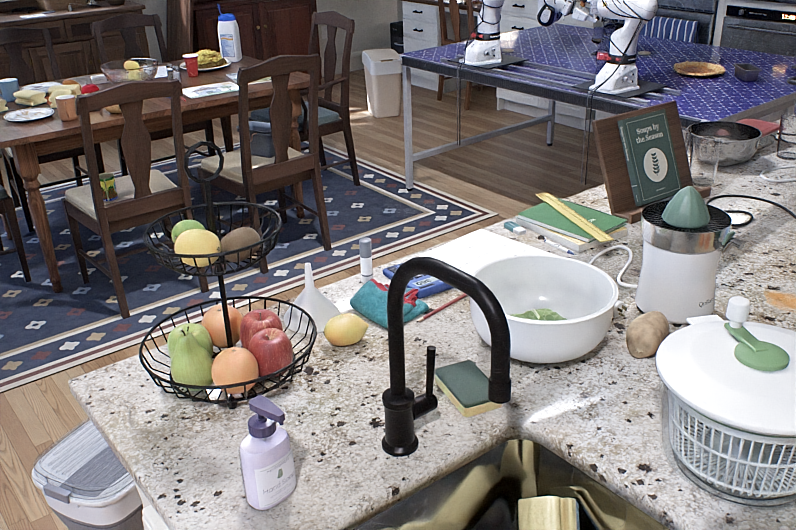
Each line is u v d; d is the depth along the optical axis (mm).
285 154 3727
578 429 1223
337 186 4840
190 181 5004
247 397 1285
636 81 3451
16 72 4449
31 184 3448
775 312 1521
